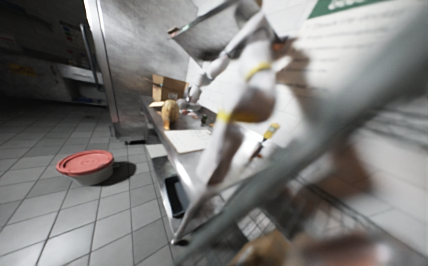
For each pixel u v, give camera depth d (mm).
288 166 70
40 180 887
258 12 374
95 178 931
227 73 814
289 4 485
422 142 291
